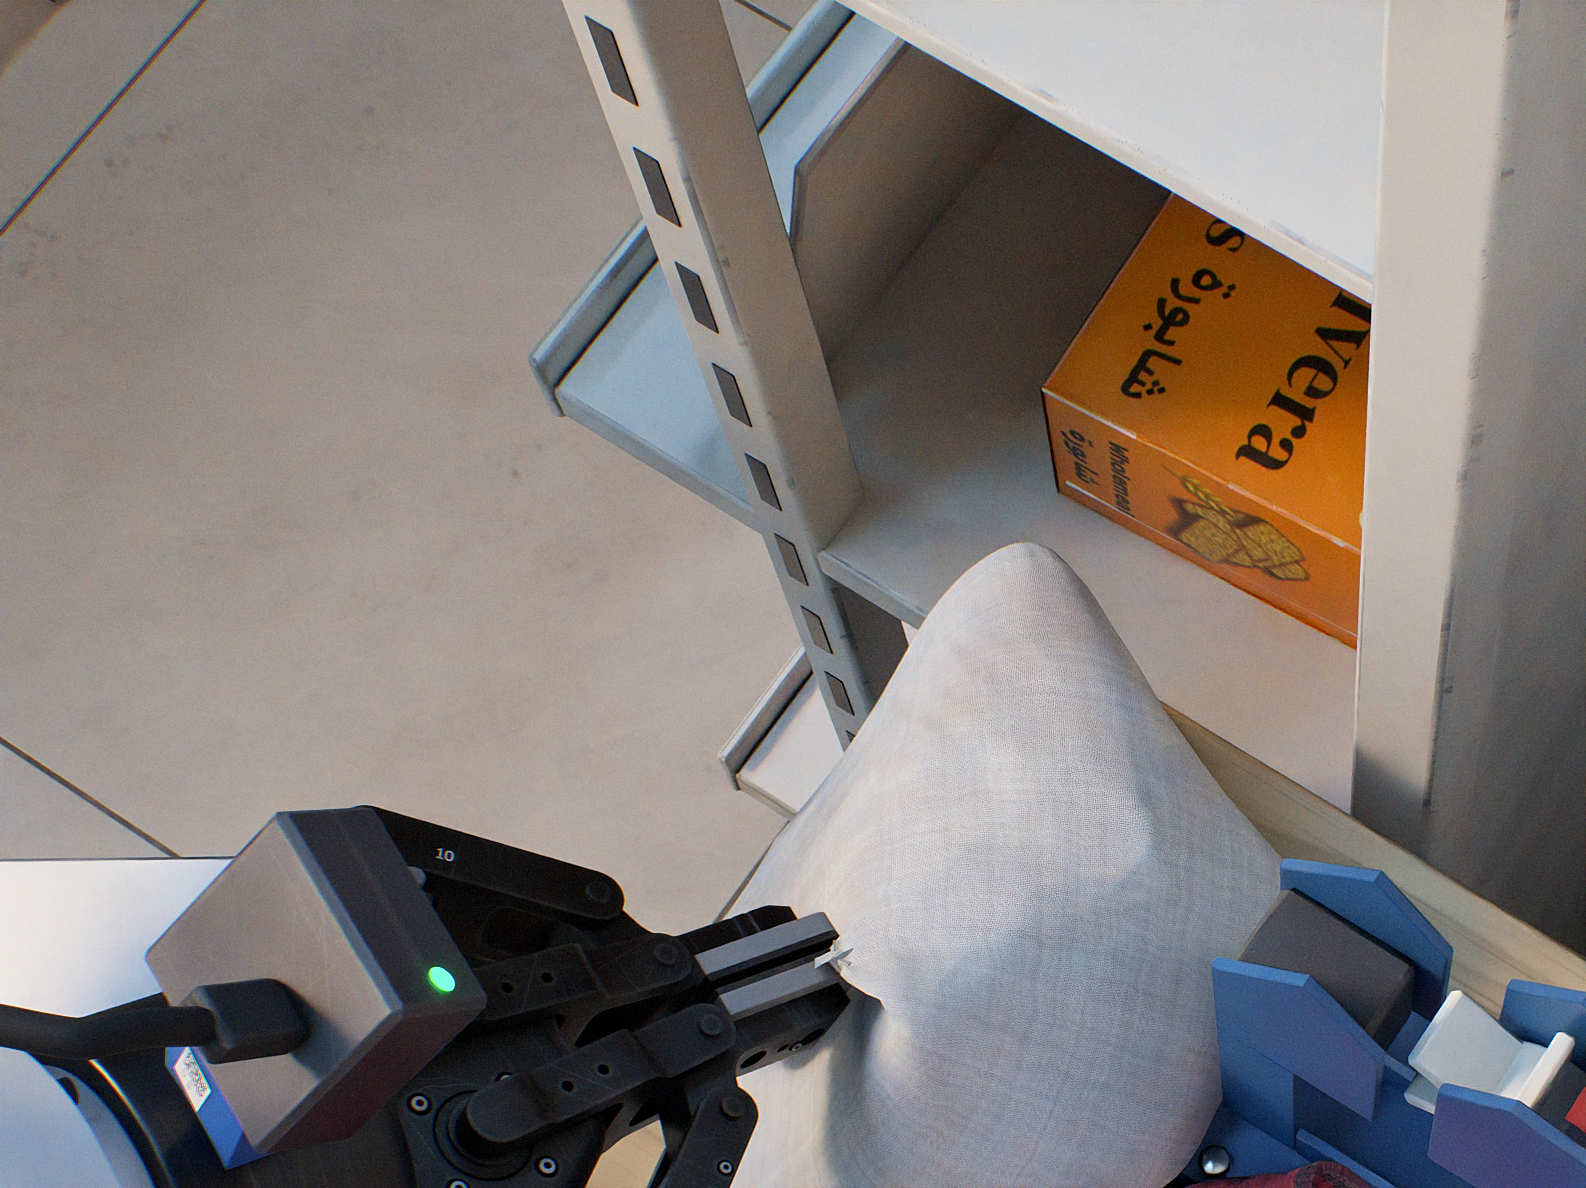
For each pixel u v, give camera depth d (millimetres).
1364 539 656
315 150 1842
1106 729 716
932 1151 671
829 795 759
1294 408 830
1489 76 476
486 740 1721
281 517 1767
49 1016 482
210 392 1794
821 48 945
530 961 630
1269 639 879
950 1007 661
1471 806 882
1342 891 622
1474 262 527
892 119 785
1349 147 579
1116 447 842
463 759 1718
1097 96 584
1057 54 587
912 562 890
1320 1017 610
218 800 1714
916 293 917
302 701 1731
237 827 1709
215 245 1824
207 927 527
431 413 1785
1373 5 588
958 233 923
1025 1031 675
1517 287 547
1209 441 829
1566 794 1049
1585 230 612
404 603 1748
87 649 1745
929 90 802
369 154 1840
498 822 1705
